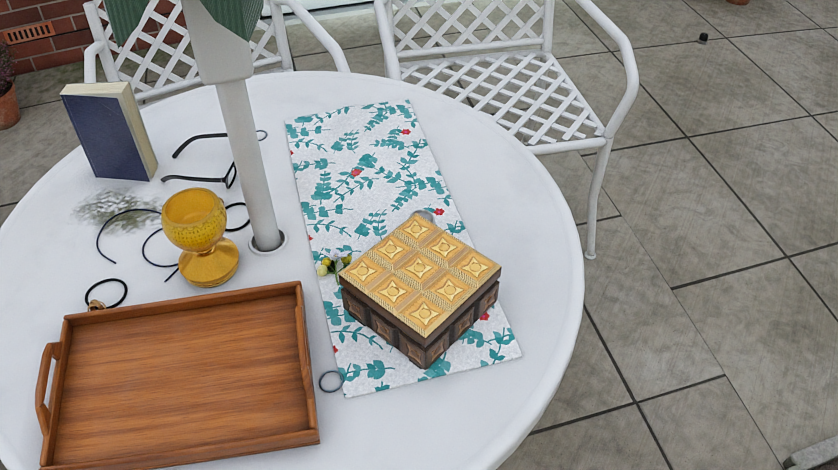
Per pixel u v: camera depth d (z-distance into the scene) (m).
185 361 0.837
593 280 1.840
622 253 1.911
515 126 1.651
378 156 1.128
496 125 1.192
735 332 1.710
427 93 1.262
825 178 2.154
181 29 1.659
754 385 1.594
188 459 0.735
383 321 0.825
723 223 1.999
